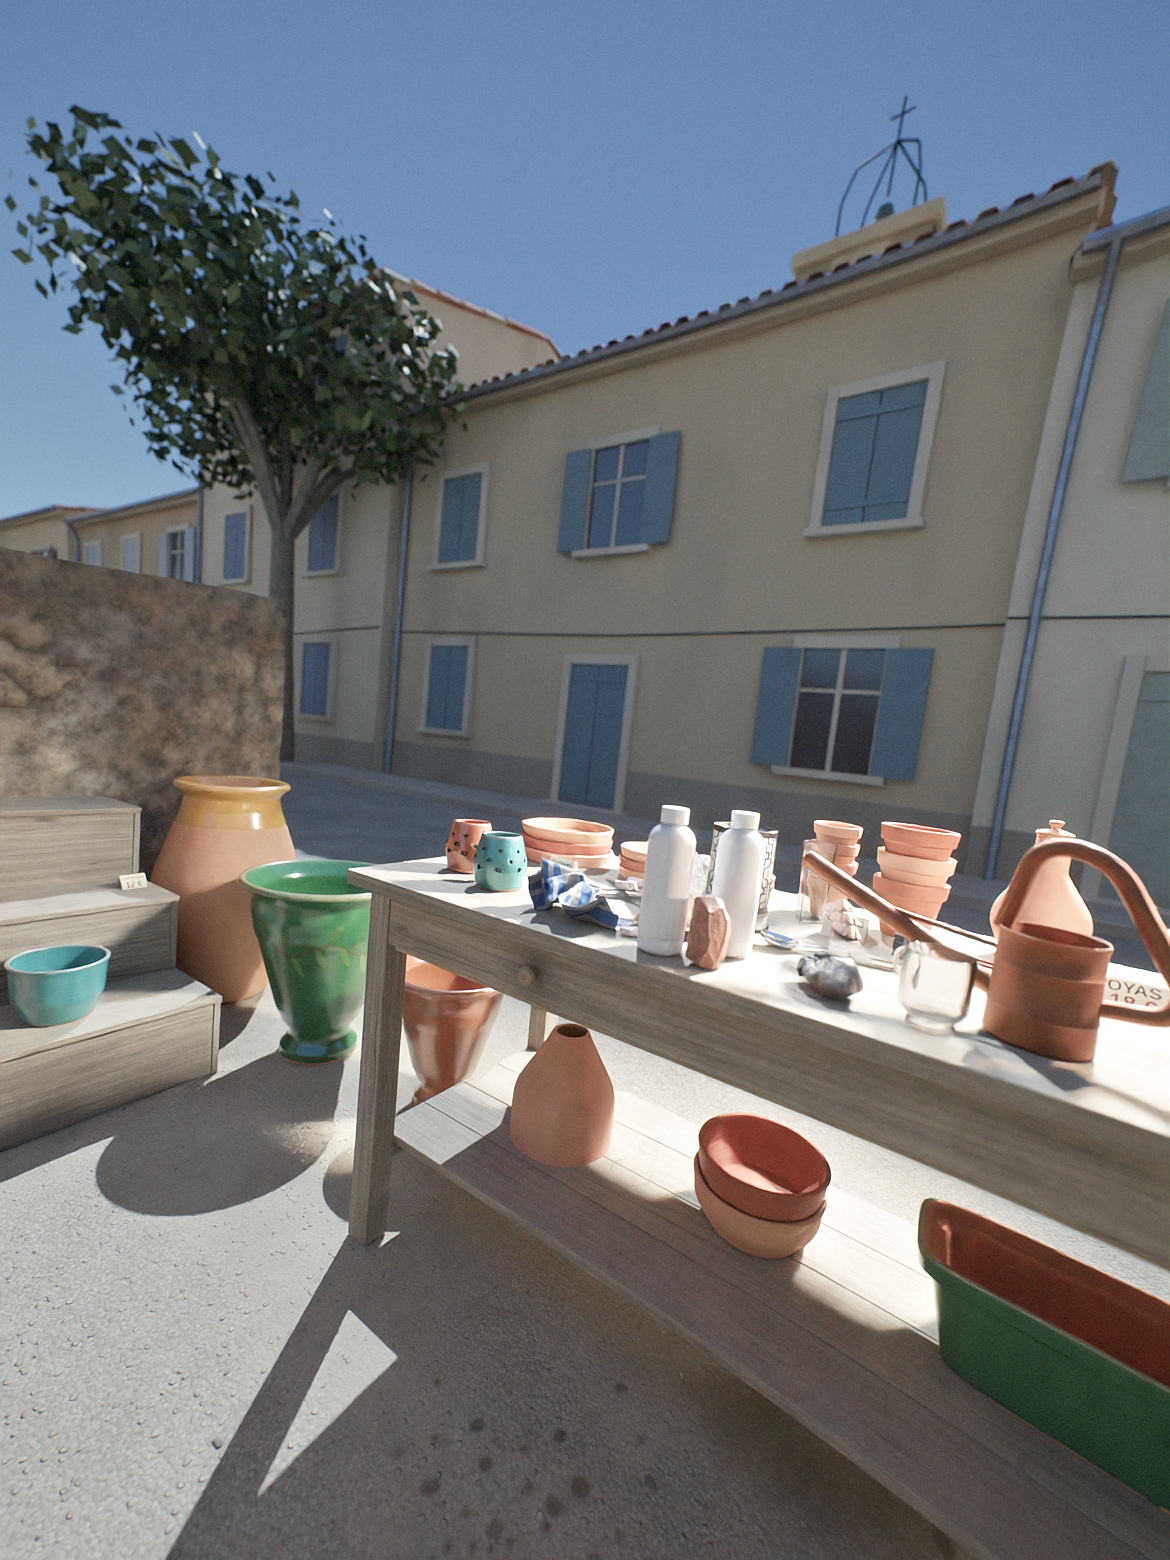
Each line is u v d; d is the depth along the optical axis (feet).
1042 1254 3.476
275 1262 4.360
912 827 4.194
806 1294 3.628
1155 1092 2.296
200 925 7.415
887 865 3.968
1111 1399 2.914
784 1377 3.149
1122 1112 2.126
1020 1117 2.326
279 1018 7.735
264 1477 3.220
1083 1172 2.235
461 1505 3.170
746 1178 4.207
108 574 7.694
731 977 2.994
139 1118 5.689
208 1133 5.568
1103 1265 5.202
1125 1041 2.722
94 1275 4.189
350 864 7.739
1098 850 2.470
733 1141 4.407
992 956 3.785
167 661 8.304
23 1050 5.153
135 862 7.340
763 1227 3.701
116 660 7.869
